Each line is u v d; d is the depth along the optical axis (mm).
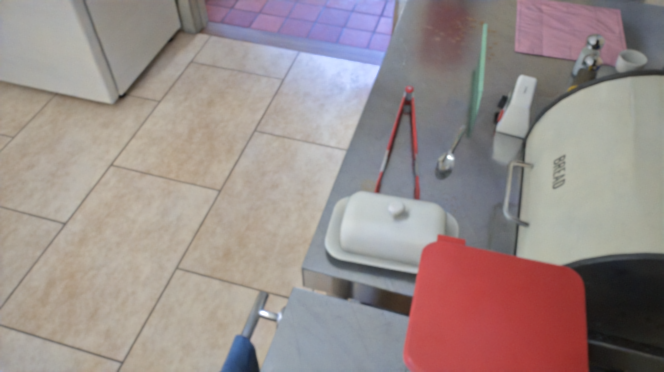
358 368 679
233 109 2353
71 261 1843
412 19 1192
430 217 757
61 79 2254
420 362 477
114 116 2321
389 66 1082
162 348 1642
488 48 1123
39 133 2251
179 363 1611
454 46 1127
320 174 2107
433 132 958
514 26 1176
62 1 1930
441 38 1146
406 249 748
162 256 1857
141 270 1821
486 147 934
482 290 524
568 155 761
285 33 2731
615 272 614
